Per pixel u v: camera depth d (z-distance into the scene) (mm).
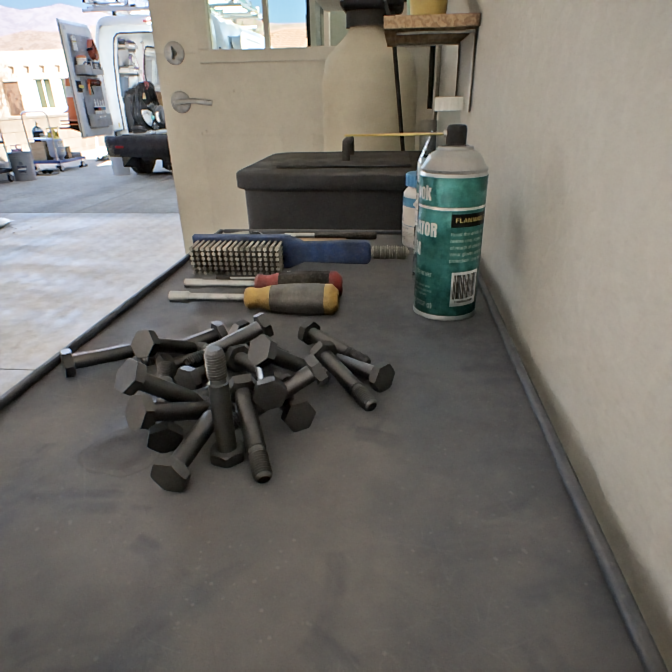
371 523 283
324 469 324
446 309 528
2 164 7144
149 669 213
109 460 337
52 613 237
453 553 263
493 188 668
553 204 415
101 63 6406
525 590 243
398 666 212
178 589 247
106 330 527
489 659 214
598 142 326
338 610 235
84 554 267
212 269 689
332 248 684
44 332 2433
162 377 375
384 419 373
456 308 528
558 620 229
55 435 363
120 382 327
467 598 240
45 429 370
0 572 258
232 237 691
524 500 297
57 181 7035
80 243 3943
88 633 228
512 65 576
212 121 1725
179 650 220
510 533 275
